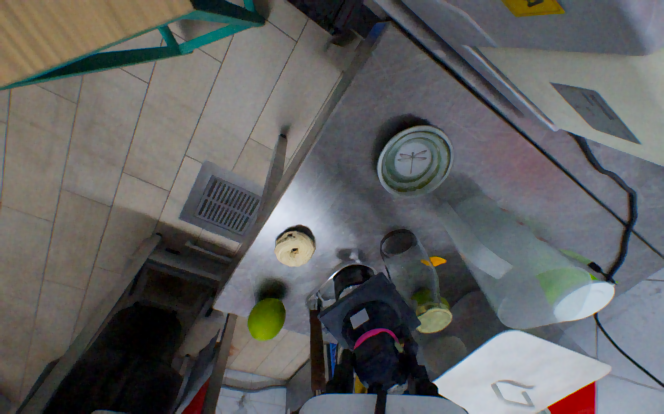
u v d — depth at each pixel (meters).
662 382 0.497
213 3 0.414
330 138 0.331
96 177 1.195
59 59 0.340
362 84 0.302
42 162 1.139
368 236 0.417
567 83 0.193
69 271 1.445
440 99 0.320
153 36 0.954
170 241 1.409
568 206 0.426
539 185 0.399
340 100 0.310
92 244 1.372
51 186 1.196
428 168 0.355
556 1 0.124
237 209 1.482
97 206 1.267
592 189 0.413
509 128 0.347
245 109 1.110
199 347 1.894
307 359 2.106
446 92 0.316
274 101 1.105
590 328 0.610
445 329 0.569
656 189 0.426
